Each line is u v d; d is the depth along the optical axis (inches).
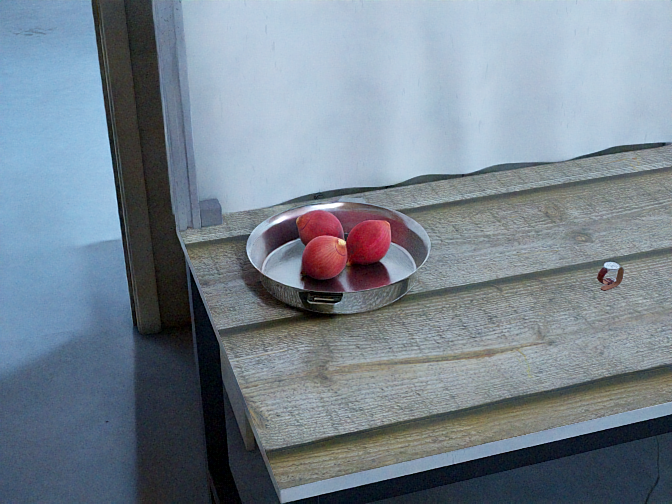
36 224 139.35
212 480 83.56
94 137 163.81
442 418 56.10
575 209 76.50
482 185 80.05
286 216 71.92
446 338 62.53
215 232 74.14
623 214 75.75
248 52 71.63
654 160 83.53
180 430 102.45
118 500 94.16
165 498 94.31
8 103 176.44
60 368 111.48
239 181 75.78
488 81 79.19
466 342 62.15
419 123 79.42
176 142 71.03
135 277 112.89
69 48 200.23
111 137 106.77
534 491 94.53
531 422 55.72
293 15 72.06
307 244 67.34
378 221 69.07
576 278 68.24
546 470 96.90
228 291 67.36
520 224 74.63
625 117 84.81
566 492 94.37
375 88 76.06
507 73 79.49
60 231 137.60
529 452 56.18
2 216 141.42
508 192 78.98
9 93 180.39
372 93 76.22
